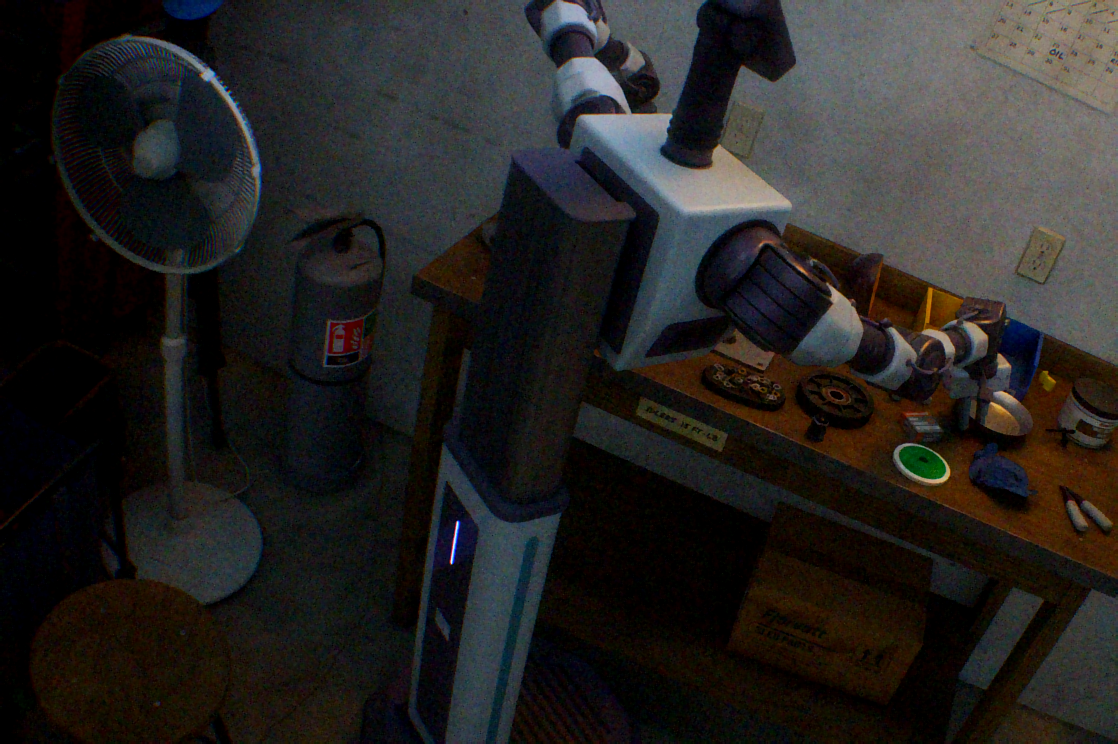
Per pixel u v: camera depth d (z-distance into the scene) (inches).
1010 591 103.39
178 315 74.68
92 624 54.85
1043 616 76.88
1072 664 106.11
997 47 79.49
